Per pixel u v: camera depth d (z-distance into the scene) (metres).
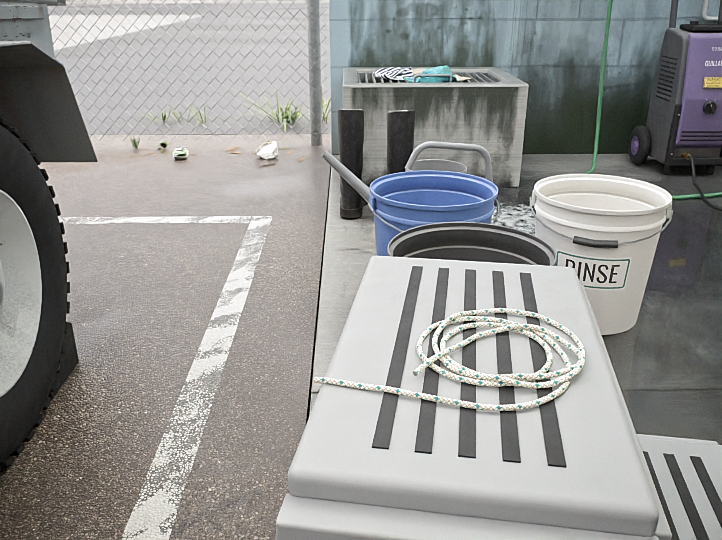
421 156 2.620
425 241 1.327
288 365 1.433
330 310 1.673
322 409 0.514
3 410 1.098
